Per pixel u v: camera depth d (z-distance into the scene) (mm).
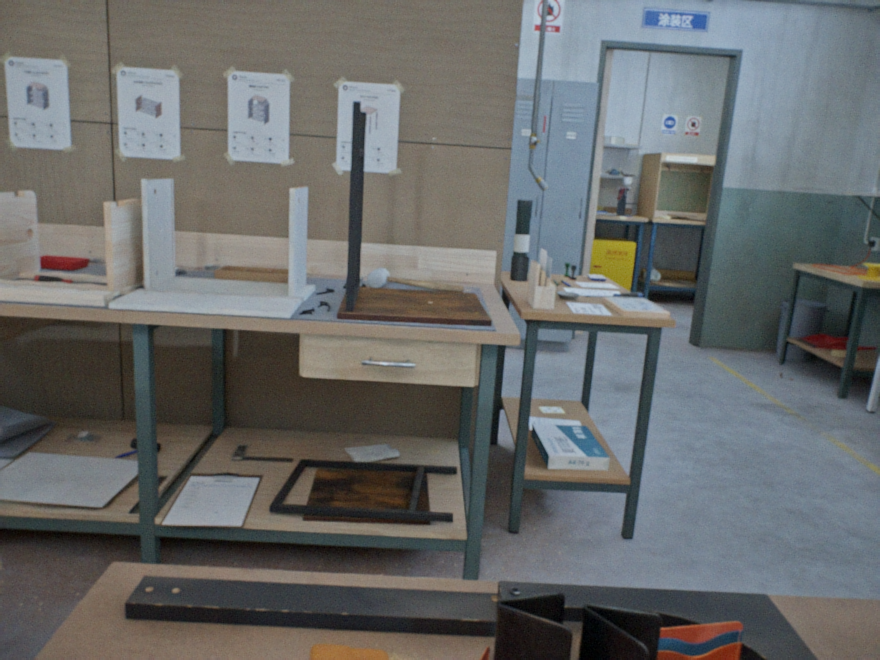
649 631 624
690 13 4774
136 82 2383
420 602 747
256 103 2402
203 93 2394
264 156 2442
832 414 3875
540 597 636
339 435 2586
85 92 2389
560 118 4499
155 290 1926
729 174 5022
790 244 5140
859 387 4458
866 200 4819
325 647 676
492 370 1835
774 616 731
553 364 4542
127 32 2348
